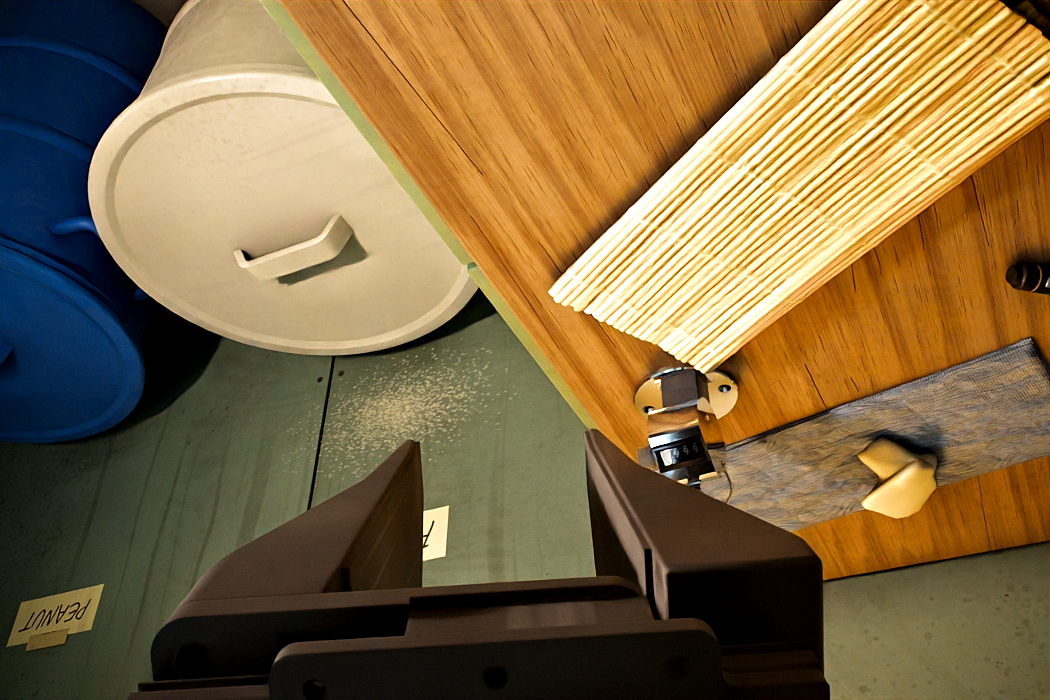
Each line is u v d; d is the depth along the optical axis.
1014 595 0.757
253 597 0.130
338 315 1.111
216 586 0.134
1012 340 0.576
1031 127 0.448
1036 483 0.696
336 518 0.159
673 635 0.114
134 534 1.215
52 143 1.178
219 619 0.125
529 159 0.476
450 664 0.114
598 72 0.438
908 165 0.466
